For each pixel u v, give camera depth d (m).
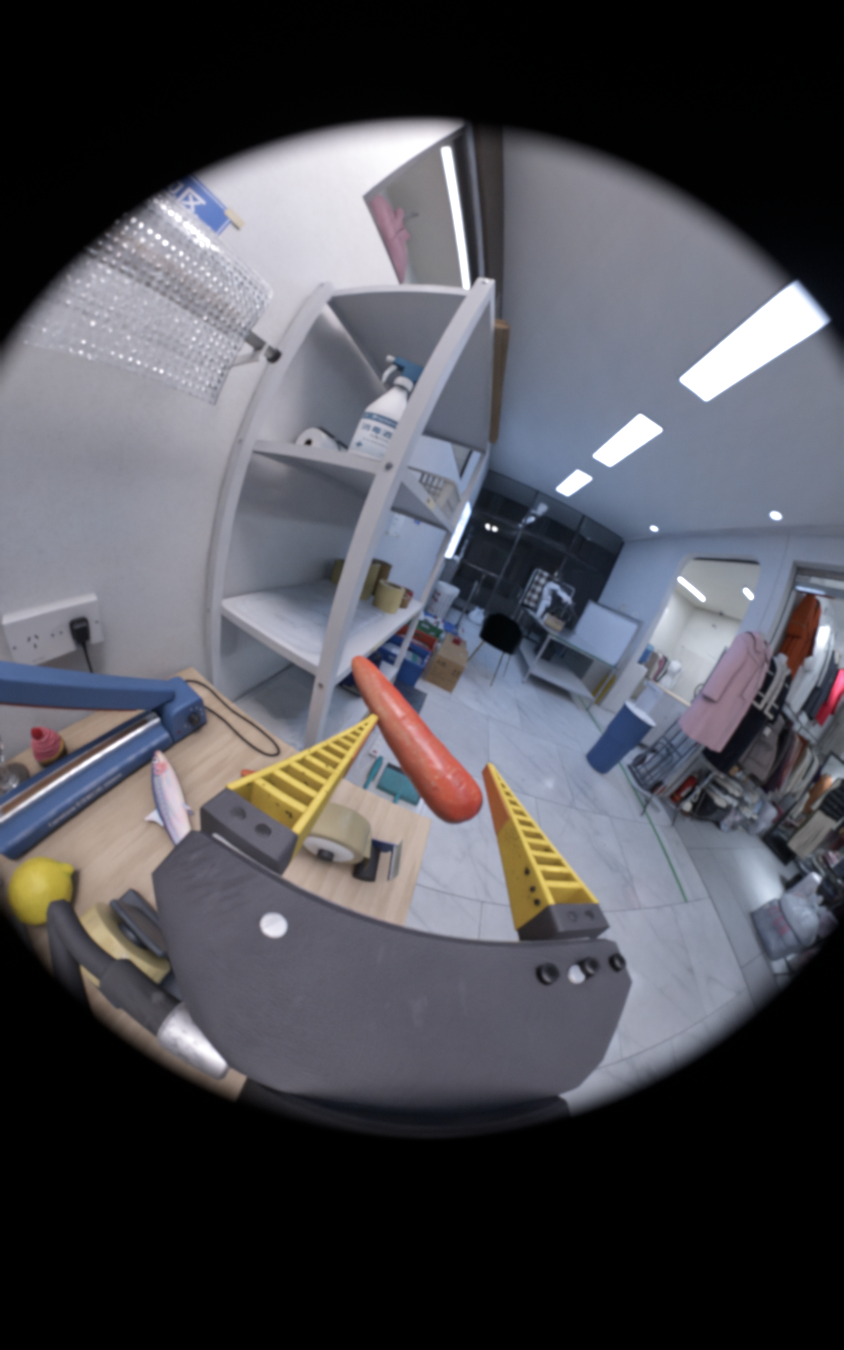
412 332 0.369
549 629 3.295
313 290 0.225
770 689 0.872
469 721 2.049
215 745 0.360
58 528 0.114
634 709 1.838
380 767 1.293
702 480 1.417
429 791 0.145
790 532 0.770
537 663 3.614
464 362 0.444
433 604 4.397
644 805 1.528
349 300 0.270
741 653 1.004
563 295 0.613
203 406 0.252
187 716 0.327
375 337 0.407
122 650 0.293
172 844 0.173
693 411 0.853
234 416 0.324
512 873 0.077
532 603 5.087
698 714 1.241
